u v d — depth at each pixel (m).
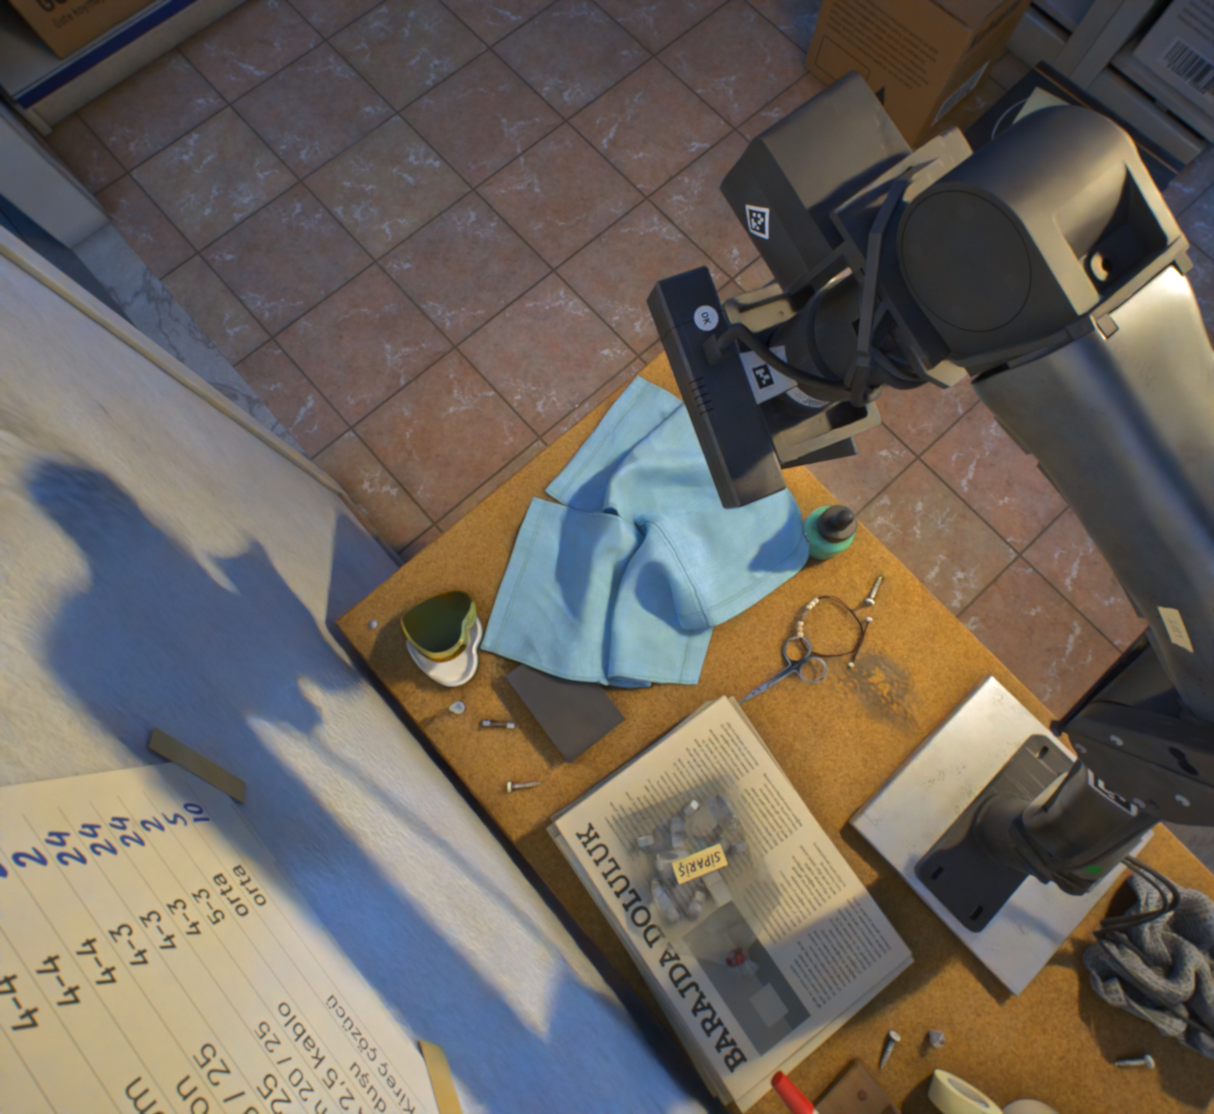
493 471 1.649
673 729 0.665
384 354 1.714
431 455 1.657
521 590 0.694
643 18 1.938
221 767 0.356
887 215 0.254
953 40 1.560
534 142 1.849
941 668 0.682
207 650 0.441
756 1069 0.576
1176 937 0.609
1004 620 1.576
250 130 1.854
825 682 0.678
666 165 1.834
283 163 1.834
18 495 0.387
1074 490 0.255
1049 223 0.211
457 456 1.657
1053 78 1.710
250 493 0.861
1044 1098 0.602
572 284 1.757
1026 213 0.209
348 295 1.748
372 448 1.661
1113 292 0.215
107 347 0.802
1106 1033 0.613
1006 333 0.241
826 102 0.276
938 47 1.596
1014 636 1.568
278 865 0.331
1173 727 0.283
